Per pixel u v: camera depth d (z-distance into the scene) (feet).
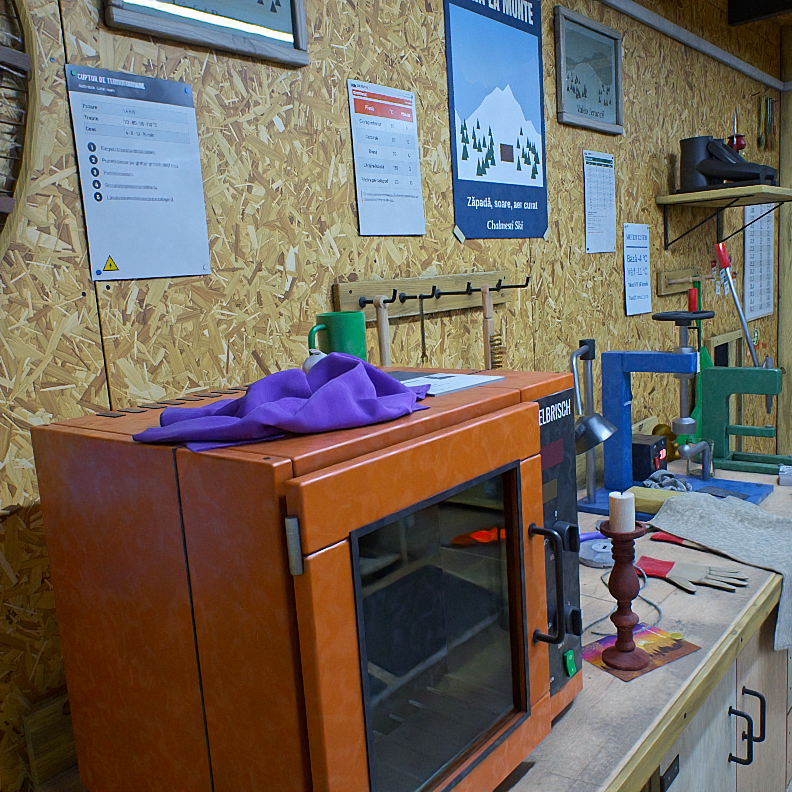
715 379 7.828
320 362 2.949
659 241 9.074
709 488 6.929
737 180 8.528
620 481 7.071
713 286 10.615
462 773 2.854
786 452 13.519
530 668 3.223
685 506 6.152
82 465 2.883
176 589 2.618
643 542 5.938
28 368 3.495
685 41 9.229
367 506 2.382
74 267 3.636
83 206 3.655
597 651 4.331
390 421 2.706
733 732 4.871
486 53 6.137
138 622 2.814
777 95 12.561
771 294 12.724
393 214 5.348
